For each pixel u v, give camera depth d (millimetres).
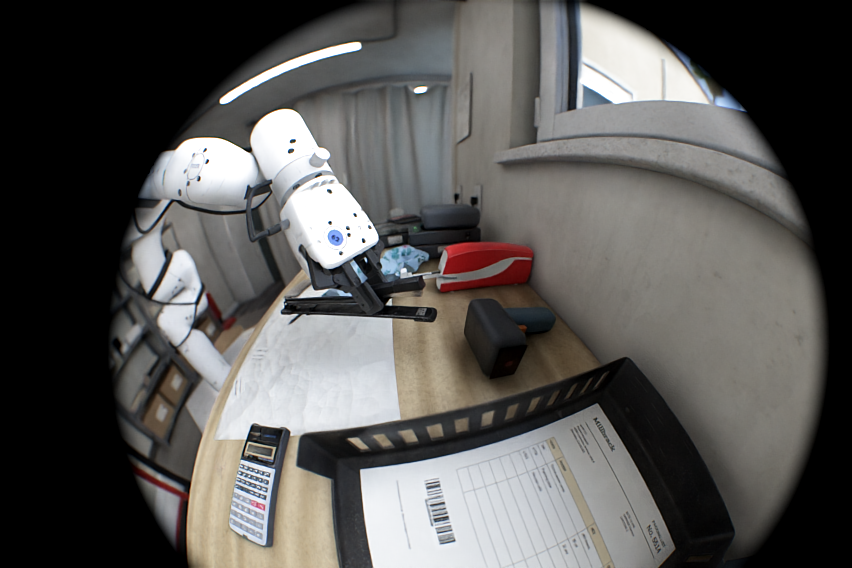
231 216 1365
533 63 166
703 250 97
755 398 57
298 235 144
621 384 203
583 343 302
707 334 111
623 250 195
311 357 266
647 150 90
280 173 108
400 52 443
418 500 143
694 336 126
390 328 320
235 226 1512
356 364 261
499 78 233
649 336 185
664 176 103
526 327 281
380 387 236
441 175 1824
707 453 100
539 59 155
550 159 237
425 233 479
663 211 124
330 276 180
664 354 166
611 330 246
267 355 263
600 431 188
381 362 266
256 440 147
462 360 273
